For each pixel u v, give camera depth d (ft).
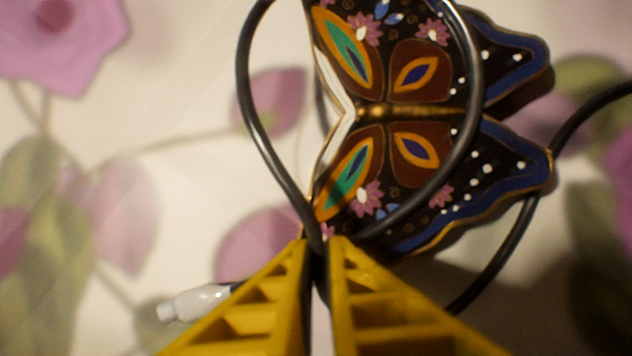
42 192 0.571
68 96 0.581
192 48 0.575
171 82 0.573
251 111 0.396
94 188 0.567
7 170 0.577
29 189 0.573
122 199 0.563
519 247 0.524
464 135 0.457
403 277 0.530
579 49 0.540
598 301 0.512
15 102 0.585
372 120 0.480
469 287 0.504
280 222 0.546
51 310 0.556
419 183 0.472
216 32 0.575
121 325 0.549
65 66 0.585
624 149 0.526
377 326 0.262
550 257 0.520
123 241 0.558
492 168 0.467
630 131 0.527
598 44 0.539
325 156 0.482
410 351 0.212
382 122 0.480
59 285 0.559
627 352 0.505
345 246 0.382
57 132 0.577
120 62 0.580
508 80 0.473
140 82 0.576
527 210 0.514
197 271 0.548
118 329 0.548
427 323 0.235
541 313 0.516
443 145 0.473
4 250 0.568
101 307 0.552
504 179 0.465
